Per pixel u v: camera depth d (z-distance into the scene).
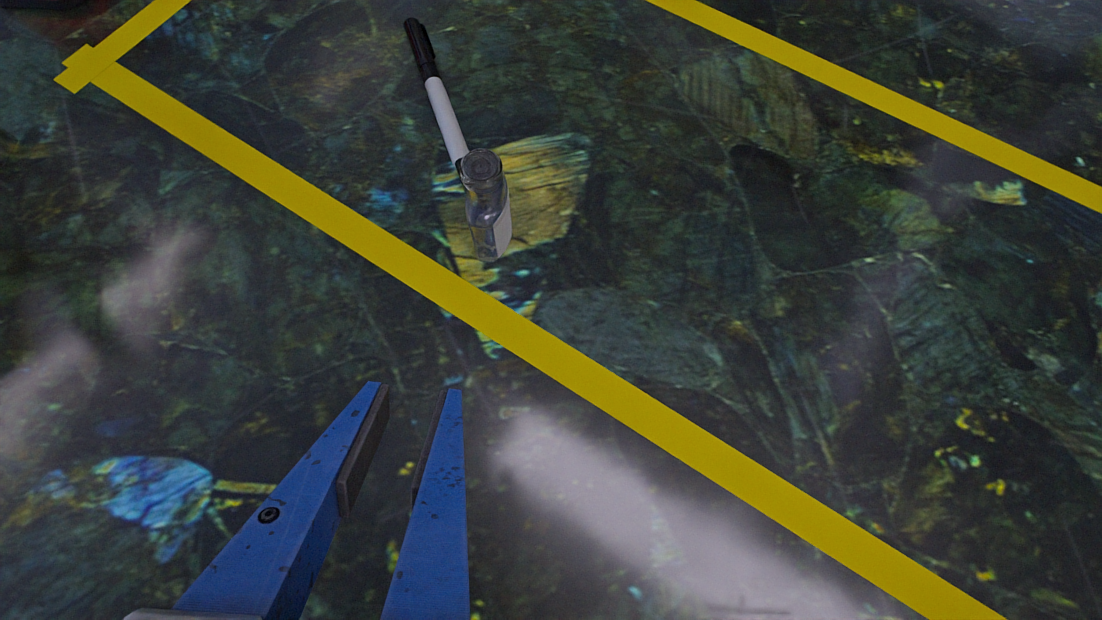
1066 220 0.332
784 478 0.271
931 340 0.301
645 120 0.349
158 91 0.344
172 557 0.249
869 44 0.379
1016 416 0.287
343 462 0.110
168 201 0.316
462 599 0.086
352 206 0.319
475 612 0.245
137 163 0.325
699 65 0.367
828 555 0.259
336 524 0.110
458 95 0.351
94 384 0.277
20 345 0.283
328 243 0.310
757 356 0.294
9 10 0.364
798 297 0.307
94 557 0.248
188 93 0.344
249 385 0.279
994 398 0.290
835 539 0.262
